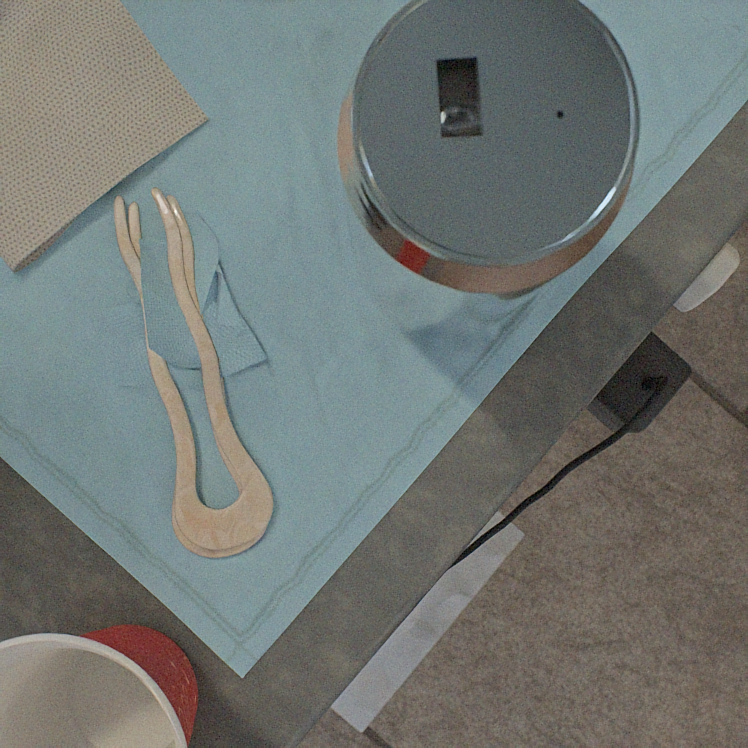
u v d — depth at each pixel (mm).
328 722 1340
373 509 431
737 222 436
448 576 1345
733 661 1343
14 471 432
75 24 427
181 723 357
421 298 306
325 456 431
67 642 324
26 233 422
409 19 249
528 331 433
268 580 430
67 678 424
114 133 426
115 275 433
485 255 247
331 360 432
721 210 436
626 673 1342
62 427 431
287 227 434
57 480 431
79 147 425
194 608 429
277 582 430
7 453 431
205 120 434
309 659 429
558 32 249
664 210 436
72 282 433
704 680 1342
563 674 1342
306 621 430
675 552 1347
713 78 437
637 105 248
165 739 427
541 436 432
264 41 437
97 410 432
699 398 1354
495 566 1346
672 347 1356
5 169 426
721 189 436
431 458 431
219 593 429
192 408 432
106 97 426
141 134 428
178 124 432
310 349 433
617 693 1342
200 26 437
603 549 1347
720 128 436
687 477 1350
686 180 436
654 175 435
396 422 432
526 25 249
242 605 429
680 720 1341
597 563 1347
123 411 432
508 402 433
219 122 436
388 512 431
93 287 433
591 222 247
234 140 435
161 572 430
